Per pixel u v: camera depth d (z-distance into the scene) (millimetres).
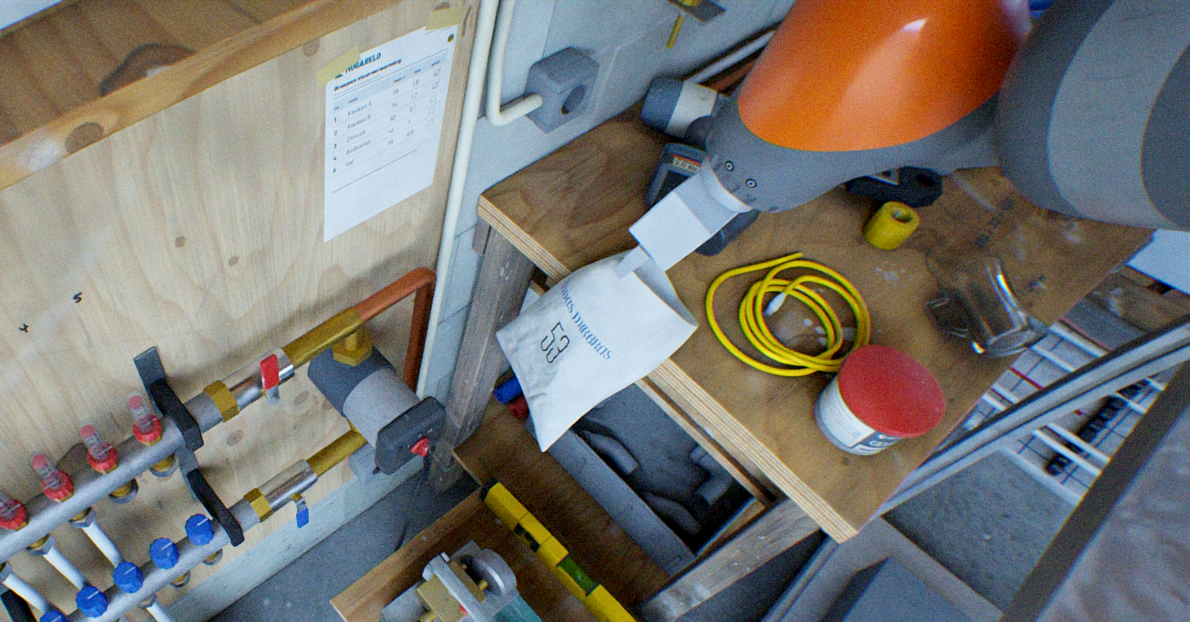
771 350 818
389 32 610
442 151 791
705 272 876
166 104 314
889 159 452
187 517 1059
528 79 819
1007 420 1125
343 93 631
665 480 1413
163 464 771
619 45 894
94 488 714
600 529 1382
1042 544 1582
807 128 460
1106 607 633
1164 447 712
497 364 1256
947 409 775
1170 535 666
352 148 694
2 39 315
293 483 948
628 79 973
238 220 670
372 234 826
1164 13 269
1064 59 295
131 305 663
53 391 679
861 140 445
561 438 1388
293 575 1596
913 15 383
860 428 715
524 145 930
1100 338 1863
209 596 1430
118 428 790
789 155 487
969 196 939
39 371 647
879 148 445
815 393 789
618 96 991
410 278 836
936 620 1263
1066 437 1651
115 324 667
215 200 633
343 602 1150
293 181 678
